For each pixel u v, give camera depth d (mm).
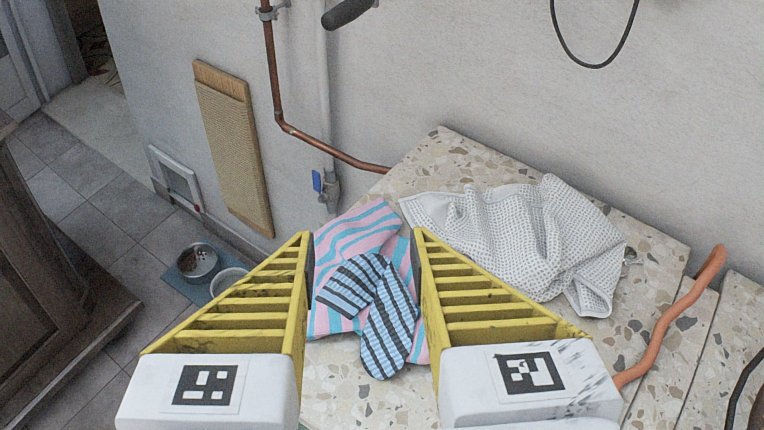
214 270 1684
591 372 124
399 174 817
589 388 119
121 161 2043
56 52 2252
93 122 2206
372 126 1024
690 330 645
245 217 1538
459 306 150
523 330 143
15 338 1204
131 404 115
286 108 1150
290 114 1155
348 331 626
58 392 1413
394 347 610
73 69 2333
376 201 775
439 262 178
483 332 142
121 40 1416
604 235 703
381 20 850
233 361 129
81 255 1576
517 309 149
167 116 1520
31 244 1150
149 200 1916
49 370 1316
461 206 773
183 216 1869
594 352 130
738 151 621
